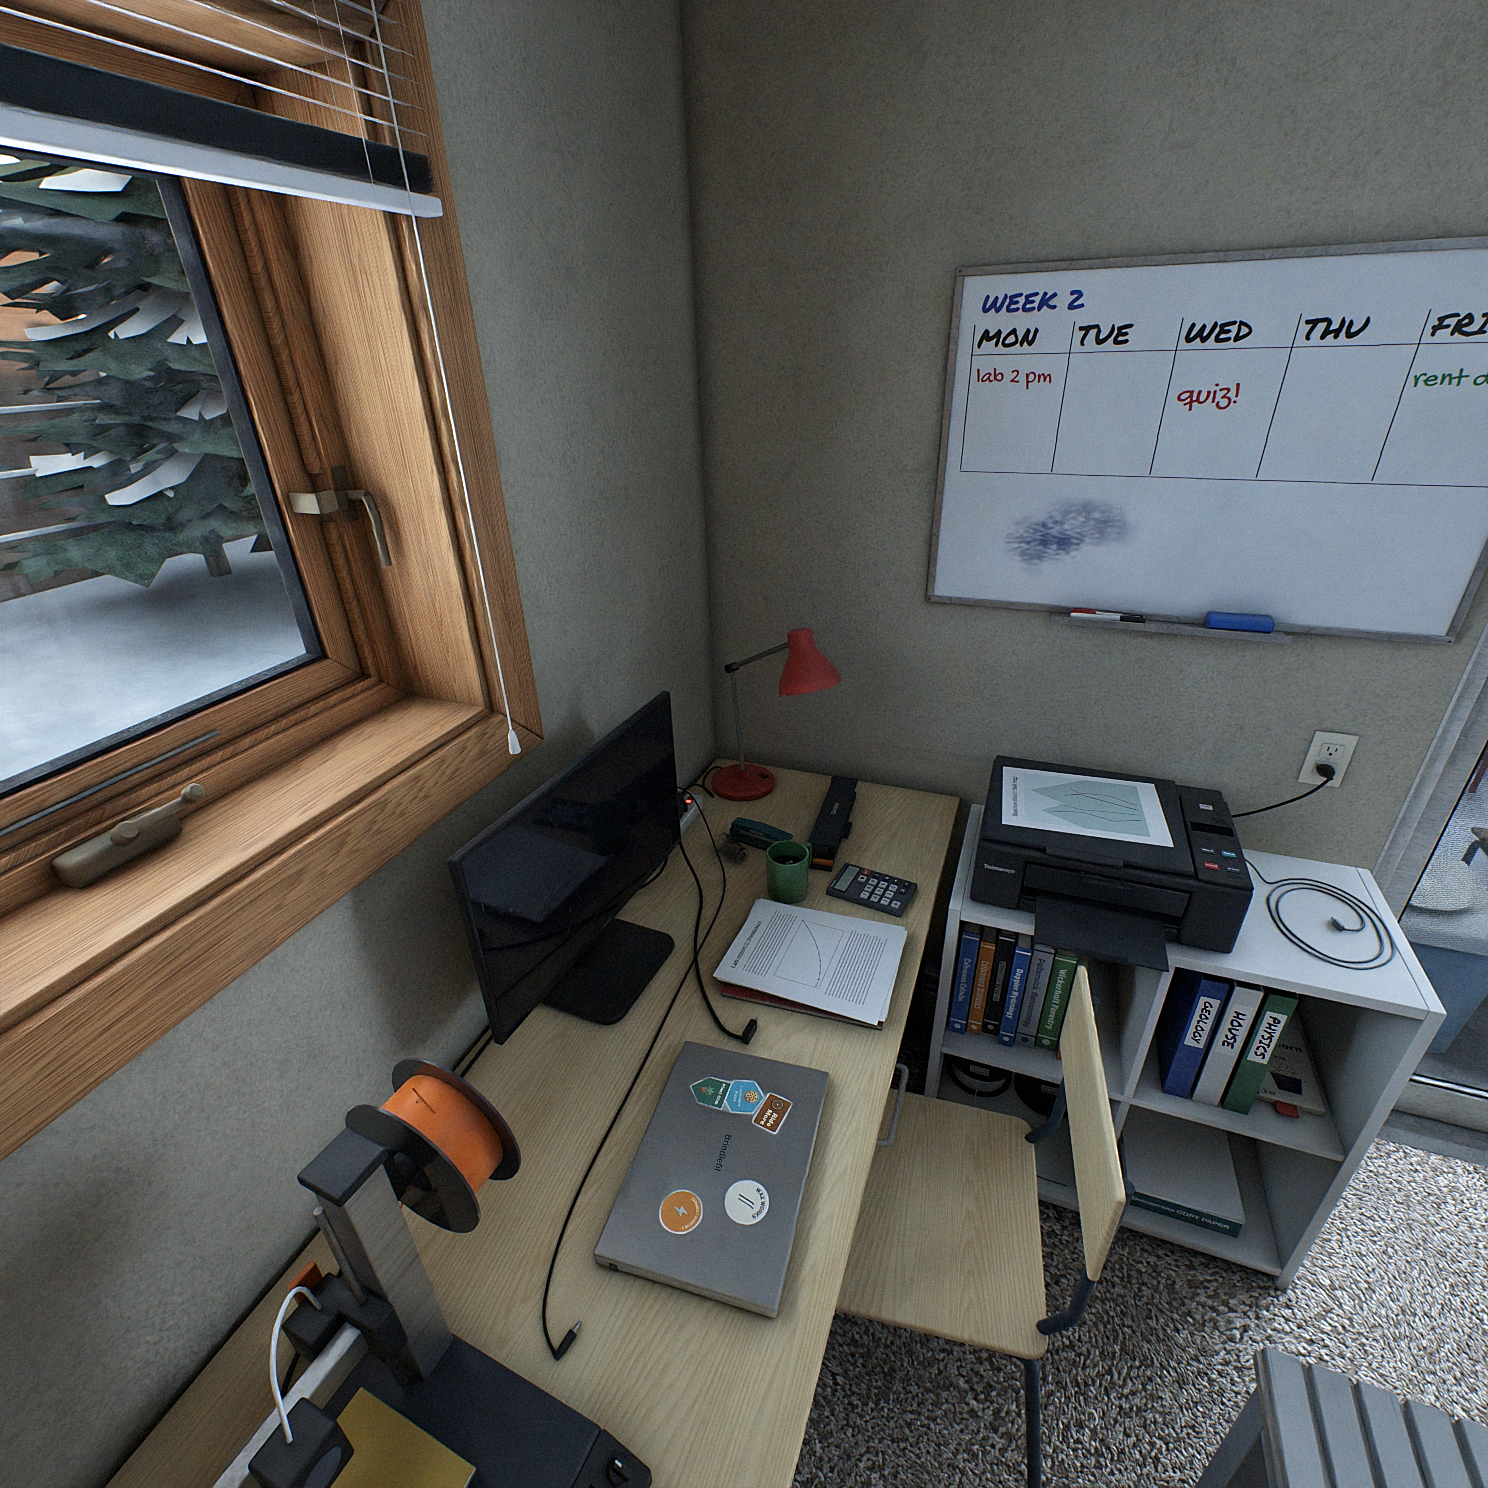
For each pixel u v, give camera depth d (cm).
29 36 64.3
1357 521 128.8
